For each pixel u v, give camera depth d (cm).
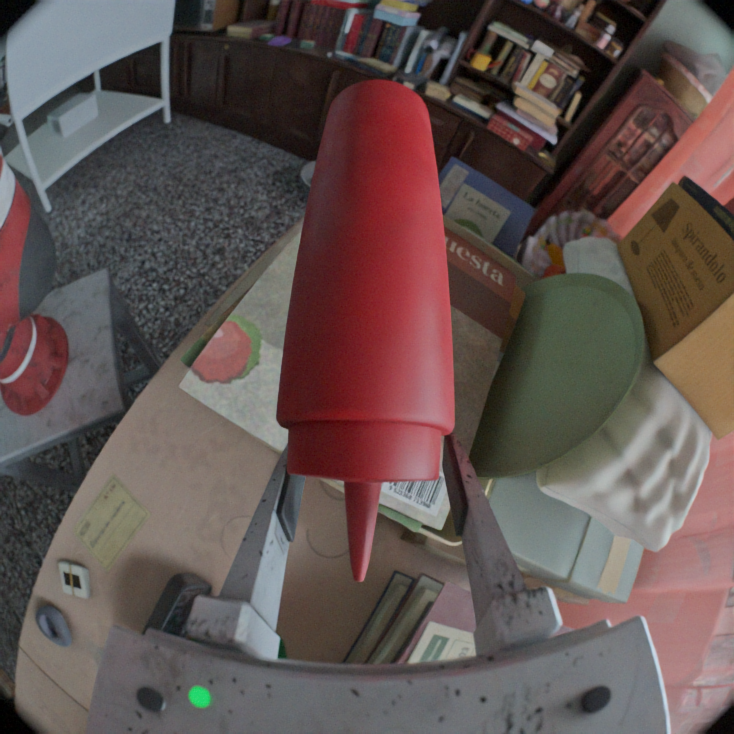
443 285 10.7
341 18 109.8
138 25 82.3
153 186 150.8
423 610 35.7
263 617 6.9
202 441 45.9
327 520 46.4
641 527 25.5
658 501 22.8
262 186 167.6
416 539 41.6
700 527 34.4
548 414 26.9
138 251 134.1
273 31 126.9
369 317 9.0
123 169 150.9
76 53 62.8
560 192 145.5
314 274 10.0
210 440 46.3
